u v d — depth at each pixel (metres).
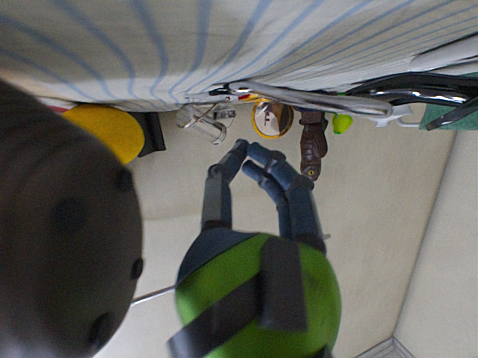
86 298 0.056
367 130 0.668
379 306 1.146
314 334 0.072
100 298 0.063
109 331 0.067
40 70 0.081
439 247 0.984
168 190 0.512
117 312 0.074
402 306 1.248
